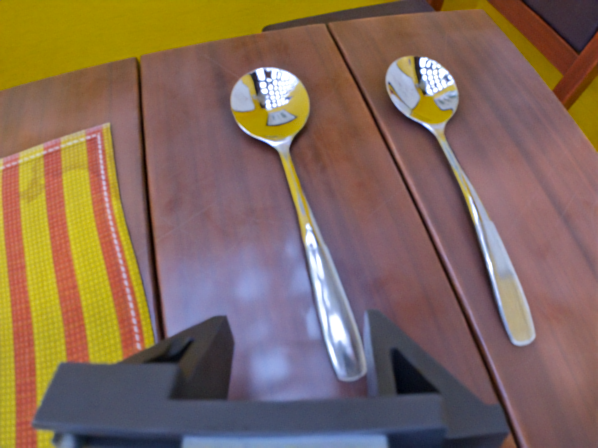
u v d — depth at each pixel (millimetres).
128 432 75
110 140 220
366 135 224
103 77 248
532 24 608
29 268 183
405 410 73
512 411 156
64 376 85
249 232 195
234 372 164
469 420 94
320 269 178
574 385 160
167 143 221
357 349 166
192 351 106
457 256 189
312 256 181
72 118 231
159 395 80
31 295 177
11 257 186
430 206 203
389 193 206
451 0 965
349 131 226
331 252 190
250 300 178
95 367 87
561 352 167
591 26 508
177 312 175
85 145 218
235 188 206
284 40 264
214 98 237
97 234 192
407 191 207
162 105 235
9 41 753
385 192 206
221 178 209
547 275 185
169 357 109
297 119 224
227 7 847
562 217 201
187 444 74
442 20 280
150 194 205
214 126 227
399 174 212
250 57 256
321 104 235
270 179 209
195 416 76
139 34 844
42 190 204
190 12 833
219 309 176
